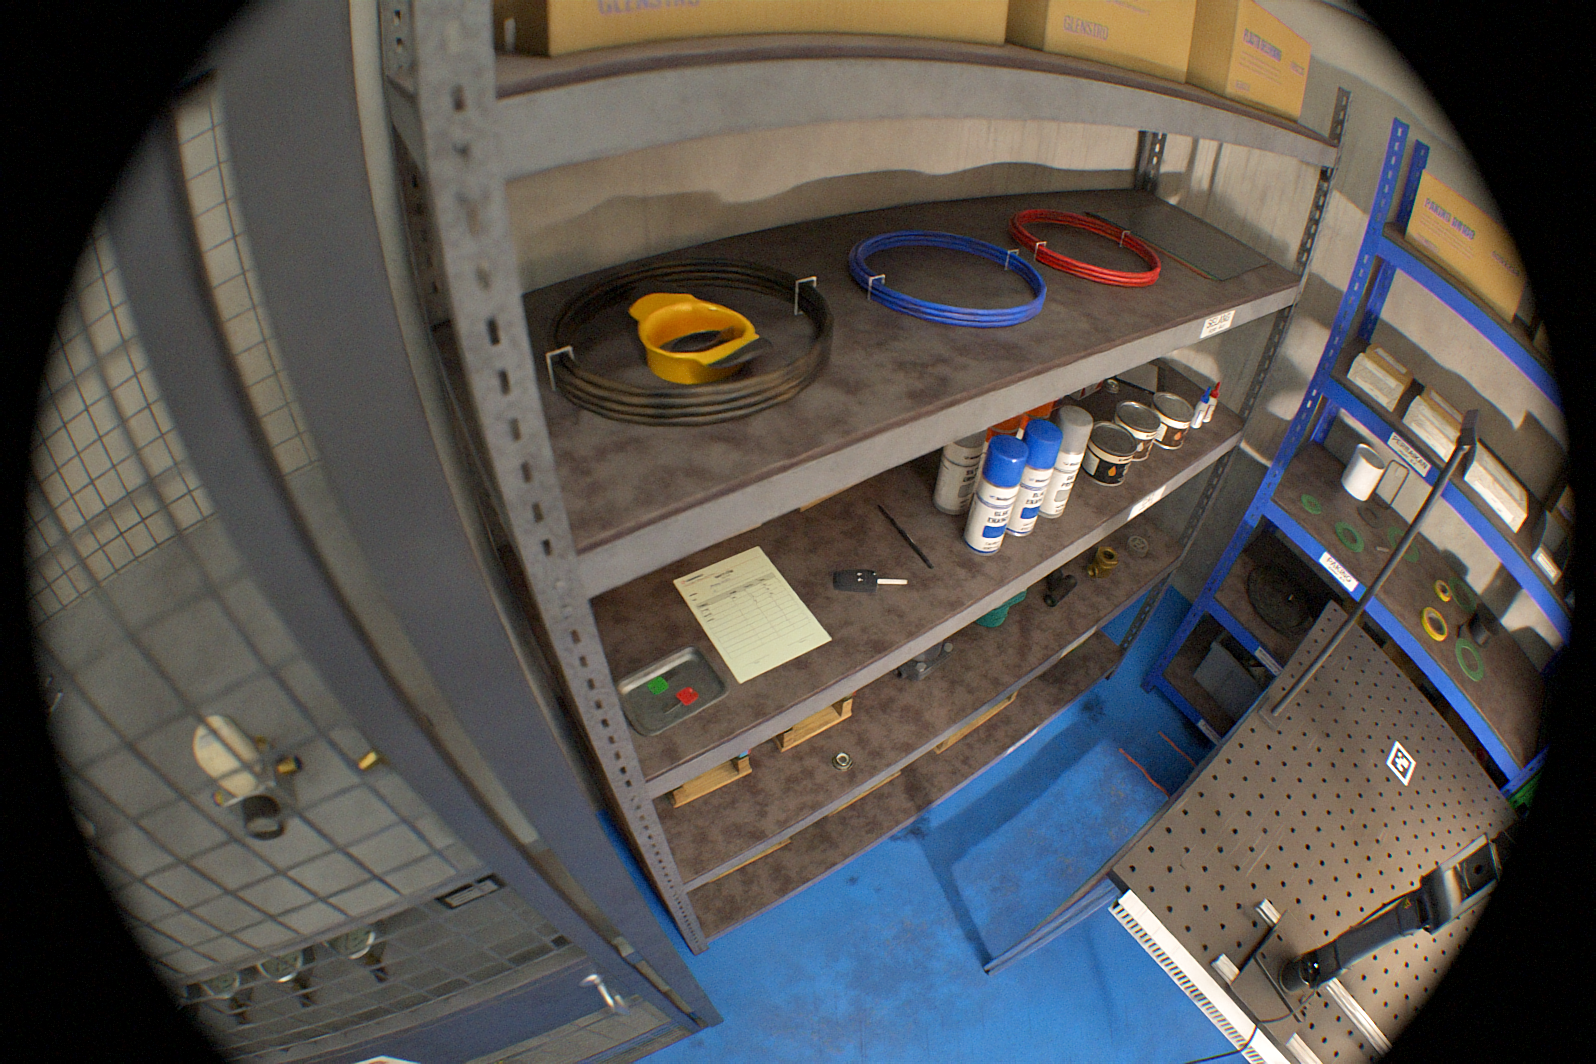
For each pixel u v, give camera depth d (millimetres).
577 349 762
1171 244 1156
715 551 1130
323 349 165
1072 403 1478
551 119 327
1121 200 1355
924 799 1837
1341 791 1022
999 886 1764
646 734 883
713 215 974
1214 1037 1346
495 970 732
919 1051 1429
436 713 567
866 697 1487
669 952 737
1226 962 809
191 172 466
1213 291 1028
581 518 575
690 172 904
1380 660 1245
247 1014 573
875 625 1041
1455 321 1172
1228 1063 1272
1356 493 1579
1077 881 1762
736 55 359
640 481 608
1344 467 1690
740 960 1608
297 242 140
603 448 639
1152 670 2167
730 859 1227
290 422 766
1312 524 1492
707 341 761
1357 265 1087
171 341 127
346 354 171
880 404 701
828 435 662
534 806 376
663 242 959
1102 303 921
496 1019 611
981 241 975
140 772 453
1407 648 1265
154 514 647
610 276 808
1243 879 927
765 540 1151
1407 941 755
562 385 683
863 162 1049
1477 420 621
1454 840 881
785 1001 1531
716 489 606
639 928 619
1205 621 2291
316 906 419
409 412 197
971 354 782
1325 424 1735
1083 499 1256
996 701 1531
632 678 944
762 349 664
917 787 1863
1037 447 1051
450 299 376
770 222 1038
